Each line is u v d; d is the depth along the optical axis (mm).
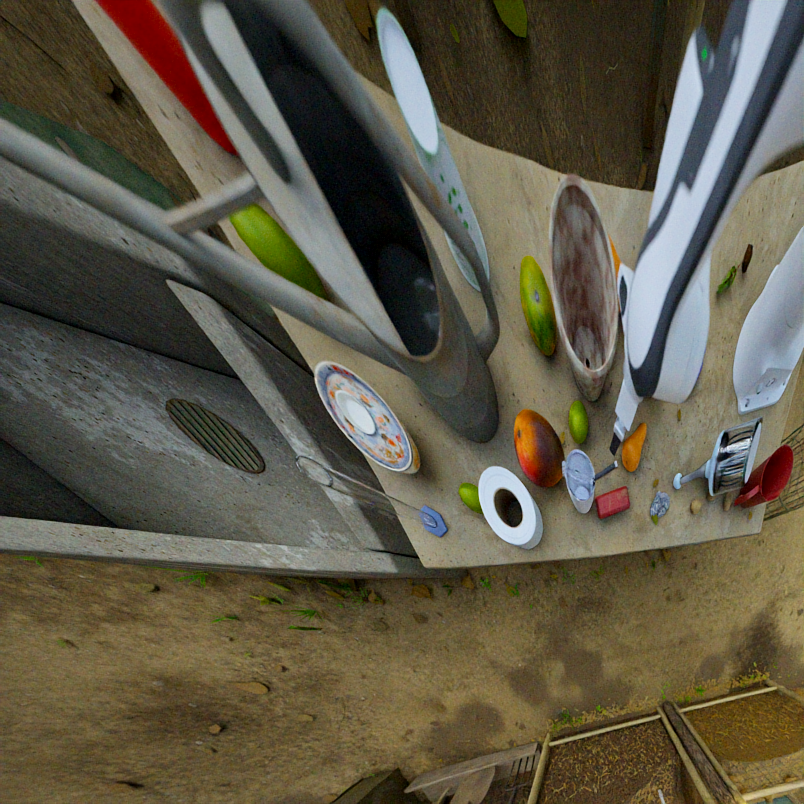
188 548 771
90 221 635
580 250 518
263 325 719
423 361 444
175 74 478
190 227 431
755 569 1632
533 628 1424
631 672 1715
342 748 1465
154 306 724
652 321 359
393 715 1447
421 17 873
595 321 584
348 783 1549
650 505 765
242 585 1153
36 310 819
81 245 655
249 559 787
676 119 360
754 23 269
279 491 928
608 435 677
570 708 1711
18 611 1135
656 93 923
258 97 377
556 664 1551
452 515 668
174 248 440
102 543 760
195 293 657
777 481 764
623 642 1606
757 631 1846
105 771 1336
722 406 722
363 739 1467
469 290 565
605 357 594
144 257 646
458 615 1310
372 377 580
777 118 278
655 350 372
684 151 310
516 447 579
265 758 1414
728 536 869
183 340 786
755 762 1338
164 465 898
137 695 1249
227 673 1256
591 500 613
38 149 407
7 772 1293
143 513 928
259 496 929
